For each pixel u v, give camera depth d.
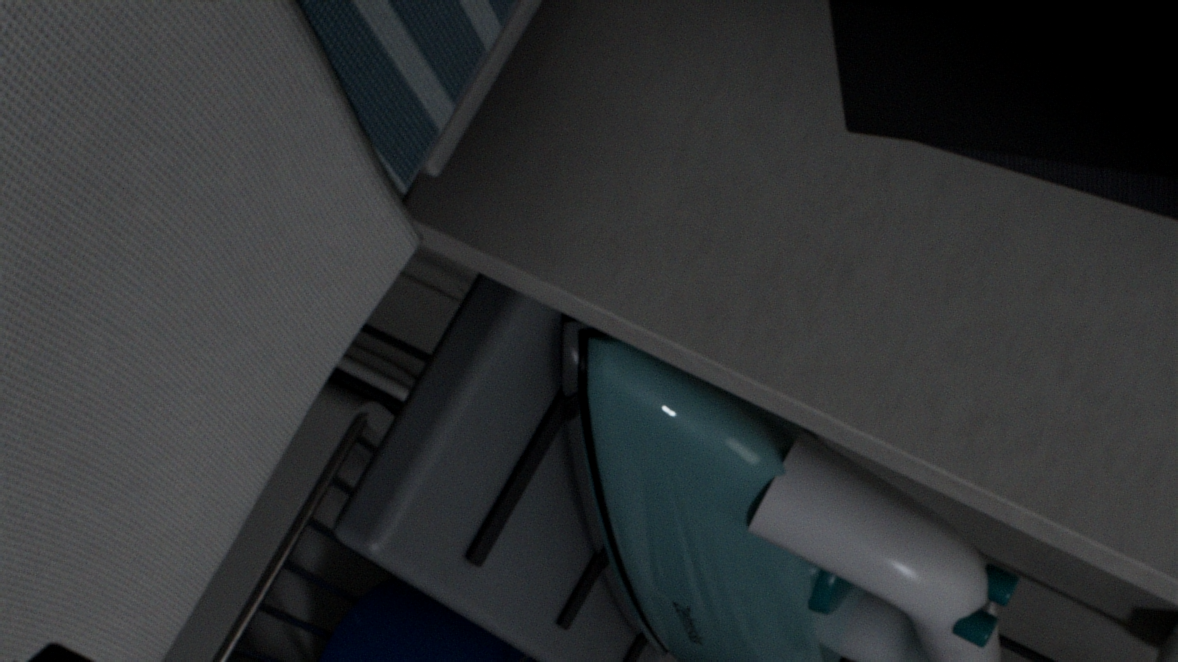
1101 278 0.341
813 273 0.352
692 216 0.359
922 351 0.344
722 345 0.352
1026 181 0.348
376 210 0.320
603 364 0.429
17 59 0.222
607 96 0.369
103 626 0.302
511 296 0.405
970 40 0.102
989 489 0.336
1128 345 0.337
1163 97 0.096
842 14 0.106
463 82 0.331
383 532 0.399
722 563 0.510
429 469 0.403
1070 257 0.343
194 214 0.271
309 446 1.500
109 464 0.283
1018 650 0.828
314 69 0.282
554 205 0.365
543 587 0.518
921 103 0.107
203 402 0.299
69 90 0.233
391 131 0.316
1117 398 0.335
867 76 0.108
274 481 1.499
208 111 0.262
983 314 0.343
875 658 0.644
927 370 0.343
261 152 0.278
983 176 0.350
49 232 0.243
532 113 0.371
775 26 0.365
